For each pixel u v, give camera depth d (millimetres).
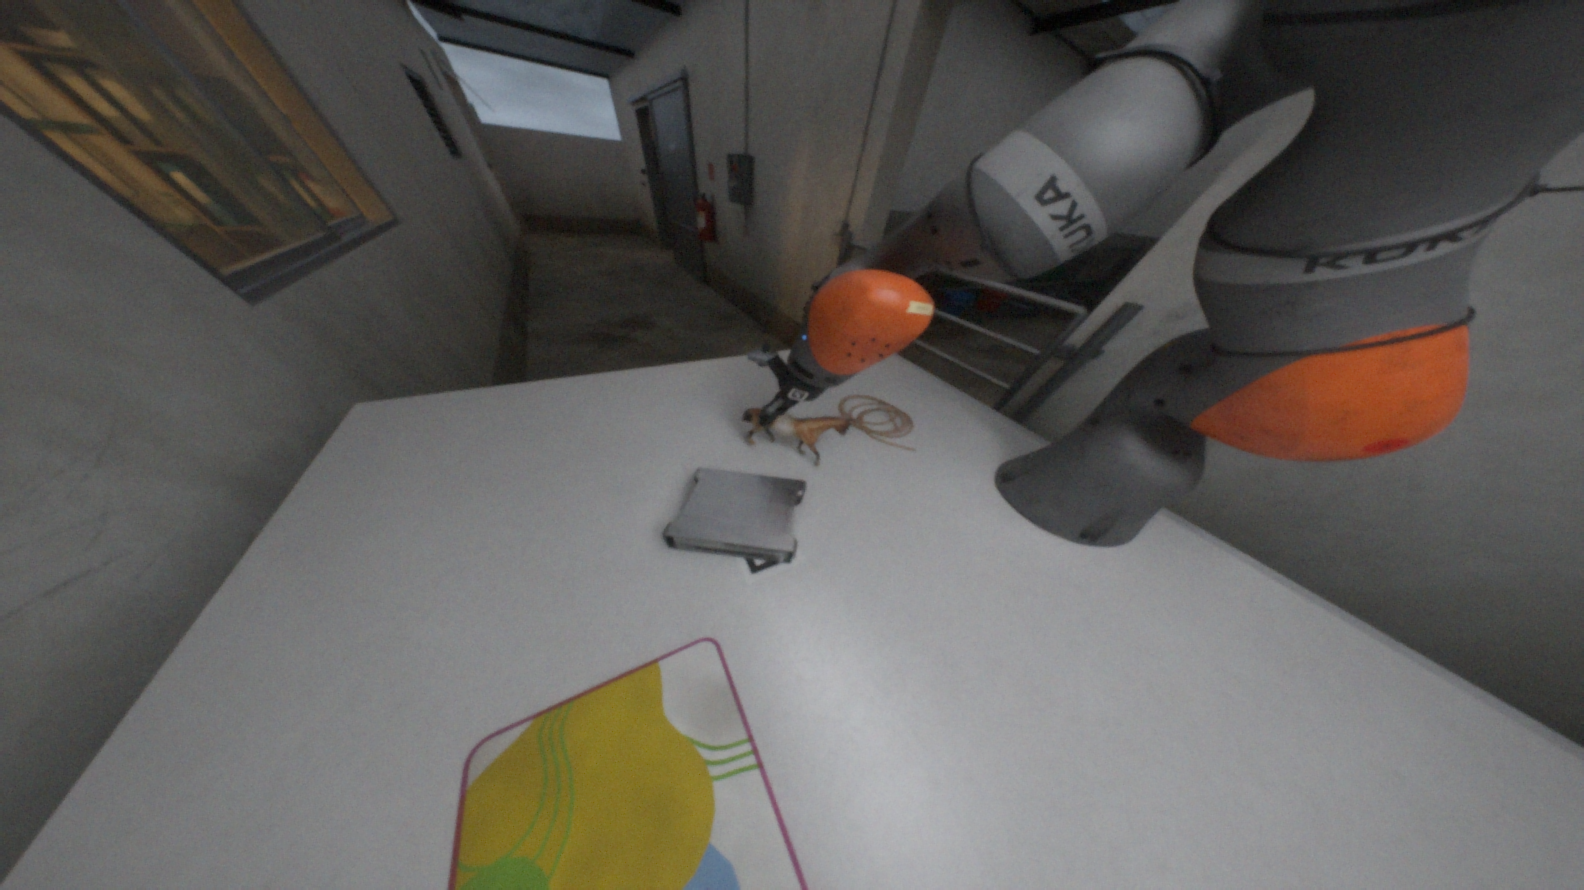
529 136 5149
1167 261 882
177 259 536
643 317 3225
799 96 1811
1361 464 740
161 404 453
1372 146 194
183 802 272
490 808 282
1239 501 918
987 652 413
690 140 3164
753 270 3017
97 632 341
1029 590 484
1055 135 226
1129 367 1021
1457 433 641
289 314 693
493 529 488
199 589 421
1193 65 208
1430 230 222
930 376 1025
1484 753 374
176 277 525
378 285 1027
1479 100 165
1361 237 233
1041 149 231
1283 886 286
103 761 285
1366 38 172
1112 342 1035
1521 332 568
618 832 277
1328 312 271
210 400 507
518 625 393
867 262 400
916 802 307
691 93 2881
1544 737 393
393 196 1353
